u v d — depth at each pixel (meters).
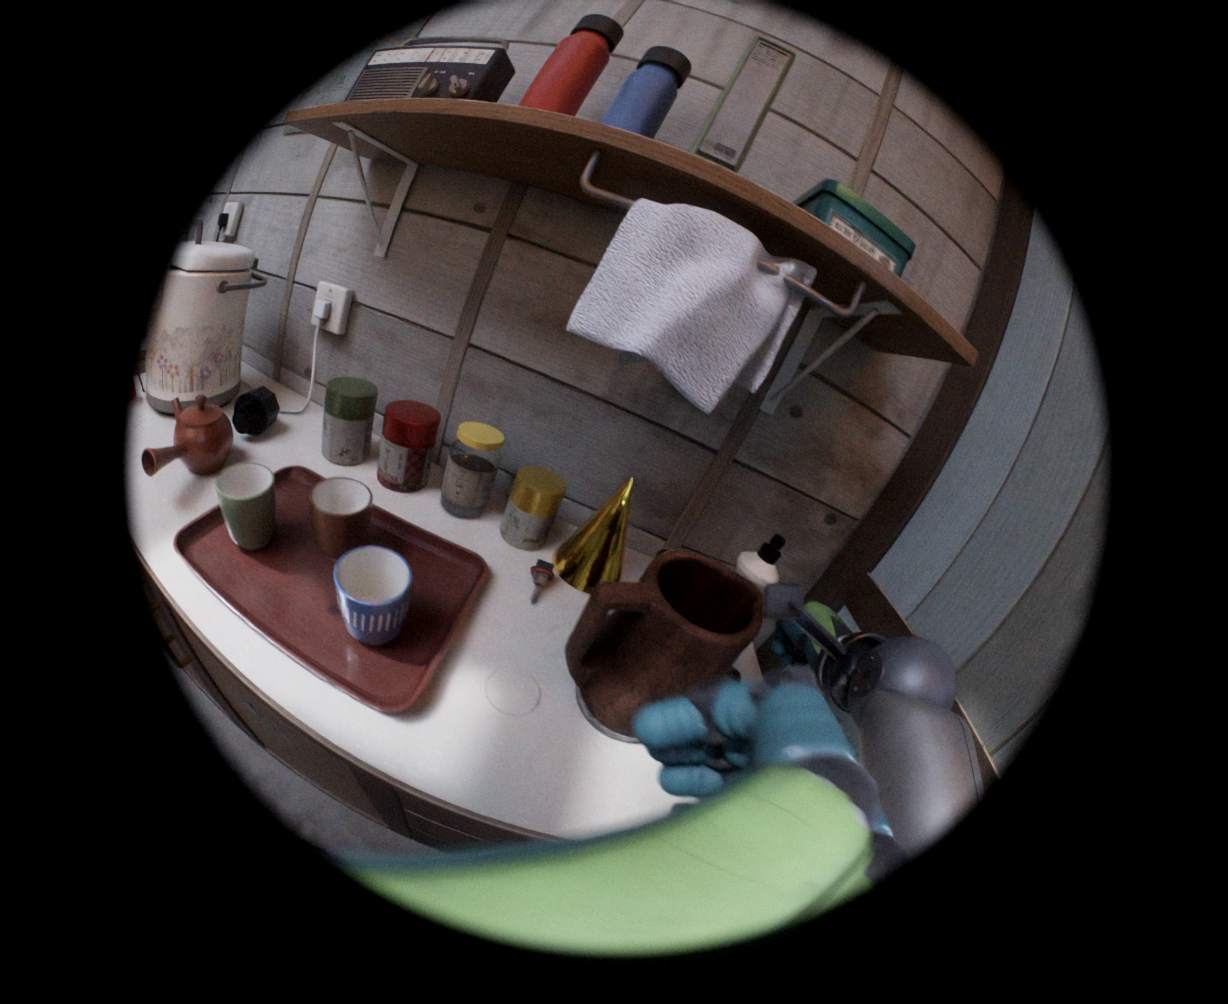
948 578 0.344
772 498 0.564
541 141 0.255
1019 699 0.168
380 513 0.397
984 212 0.329
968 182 0.314
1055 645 0.155
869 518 0.543
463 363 0.522
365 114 0.211
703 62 0.316
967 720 0.215
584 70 0.248
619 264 0.276
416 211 0.437
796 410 0.509
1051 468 0.229
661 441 0.545
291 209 0.418
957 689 0.253
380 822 0.415
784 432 0.523
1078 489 0.184
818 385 0.491
